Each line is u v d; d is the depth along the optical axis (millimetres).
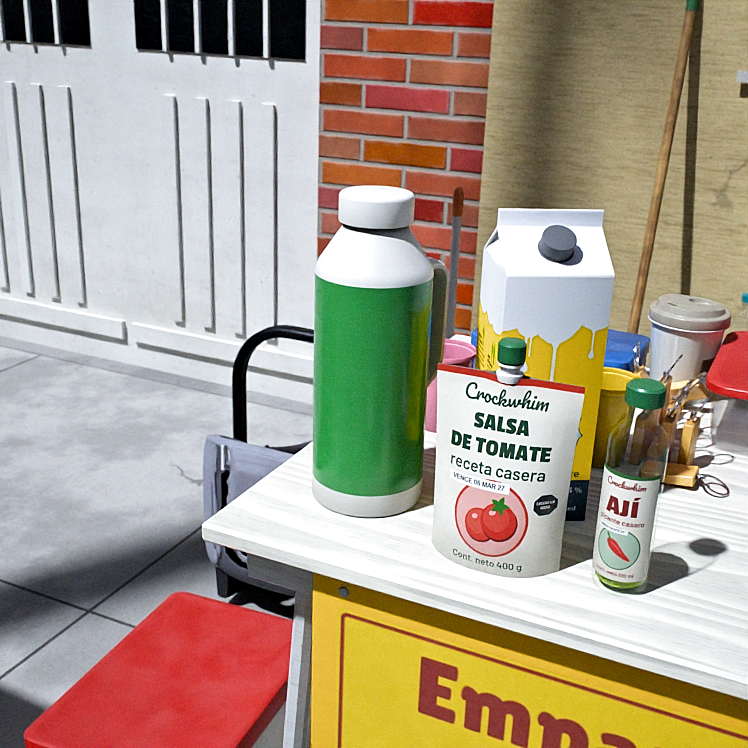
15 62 3286
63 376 3360
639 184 2459
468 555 792
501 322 805
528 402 753
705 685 690
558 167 2533
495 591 767
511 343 743
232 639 1580
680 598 766
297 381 3192
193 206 3156
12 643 1990
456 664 800
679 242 2461
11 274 3594
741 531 867
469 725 814
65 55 3189
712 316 1097
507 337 756
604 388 1000
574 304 801
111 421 3024
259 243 3092
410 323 813
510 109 2540
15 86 3317
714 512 898
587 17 2390
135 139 3173
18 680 1885
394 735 853
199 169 3086
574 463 854
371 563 799
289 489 913
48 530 2407
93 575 2229
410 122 2668
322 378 842
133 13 3030
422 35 2580
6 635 2014
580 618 737
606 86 2421
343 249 804
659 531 863
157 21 2996
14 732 1753
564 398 746
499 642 776
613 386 997
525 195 2593
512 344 741
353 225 798
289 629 1609
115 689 1458
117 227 3316
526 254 800
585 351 817
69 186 3332
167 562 2290
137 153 3186
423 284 811
